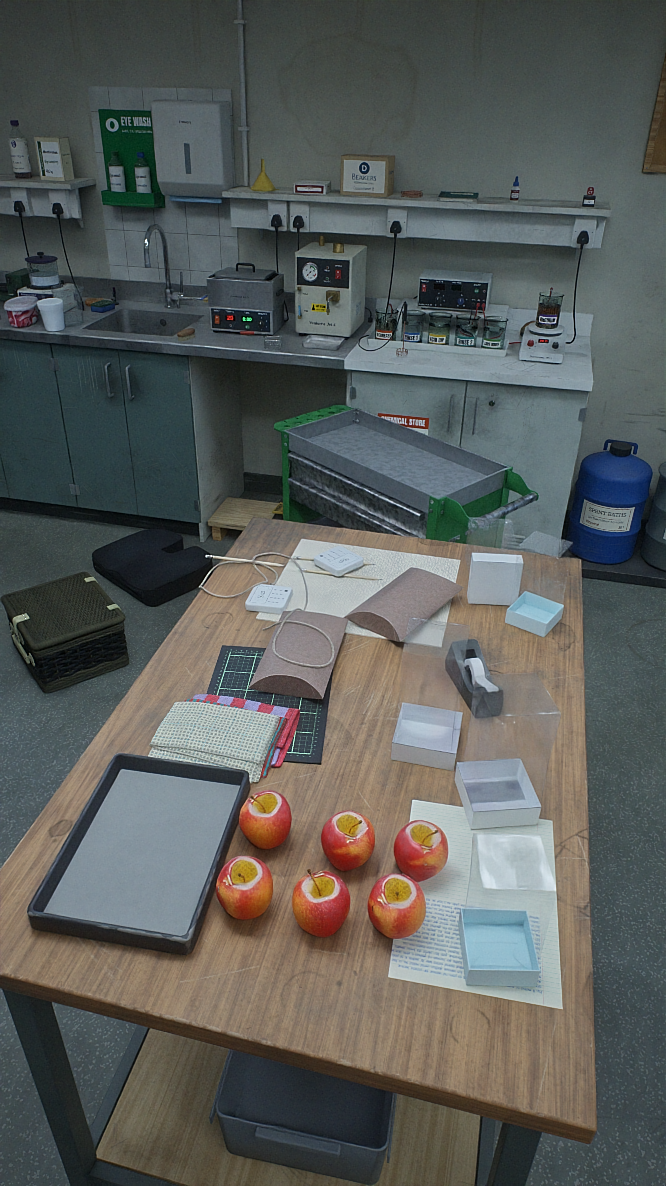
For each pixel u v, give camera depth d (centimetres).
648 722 269.9
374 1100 150.0
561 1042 93.9
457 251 332.5
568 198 313.1
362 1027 95.1
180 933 104.2
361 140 319.9
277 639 153.3
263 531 197.4
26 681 283.2
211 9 309.1
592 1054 92.9
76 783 126.9
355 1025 95.3
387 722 139.9
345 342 322.7
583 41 286.8
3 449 366.4
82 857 114.1
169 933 104.2
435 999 98.1
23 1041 117.1
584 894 111.0
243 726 134.0
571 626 165.2
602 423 354.6
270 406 388.2
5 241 377.2
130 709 141.7
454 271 331.9
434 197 314.6
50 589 295.1
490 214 307.4
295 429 277.9
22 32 329.2
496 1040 94.0
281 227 324.9
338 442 281.3
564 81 294.2
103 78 330.8
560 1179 157.6
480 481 243.6
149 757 127.0
